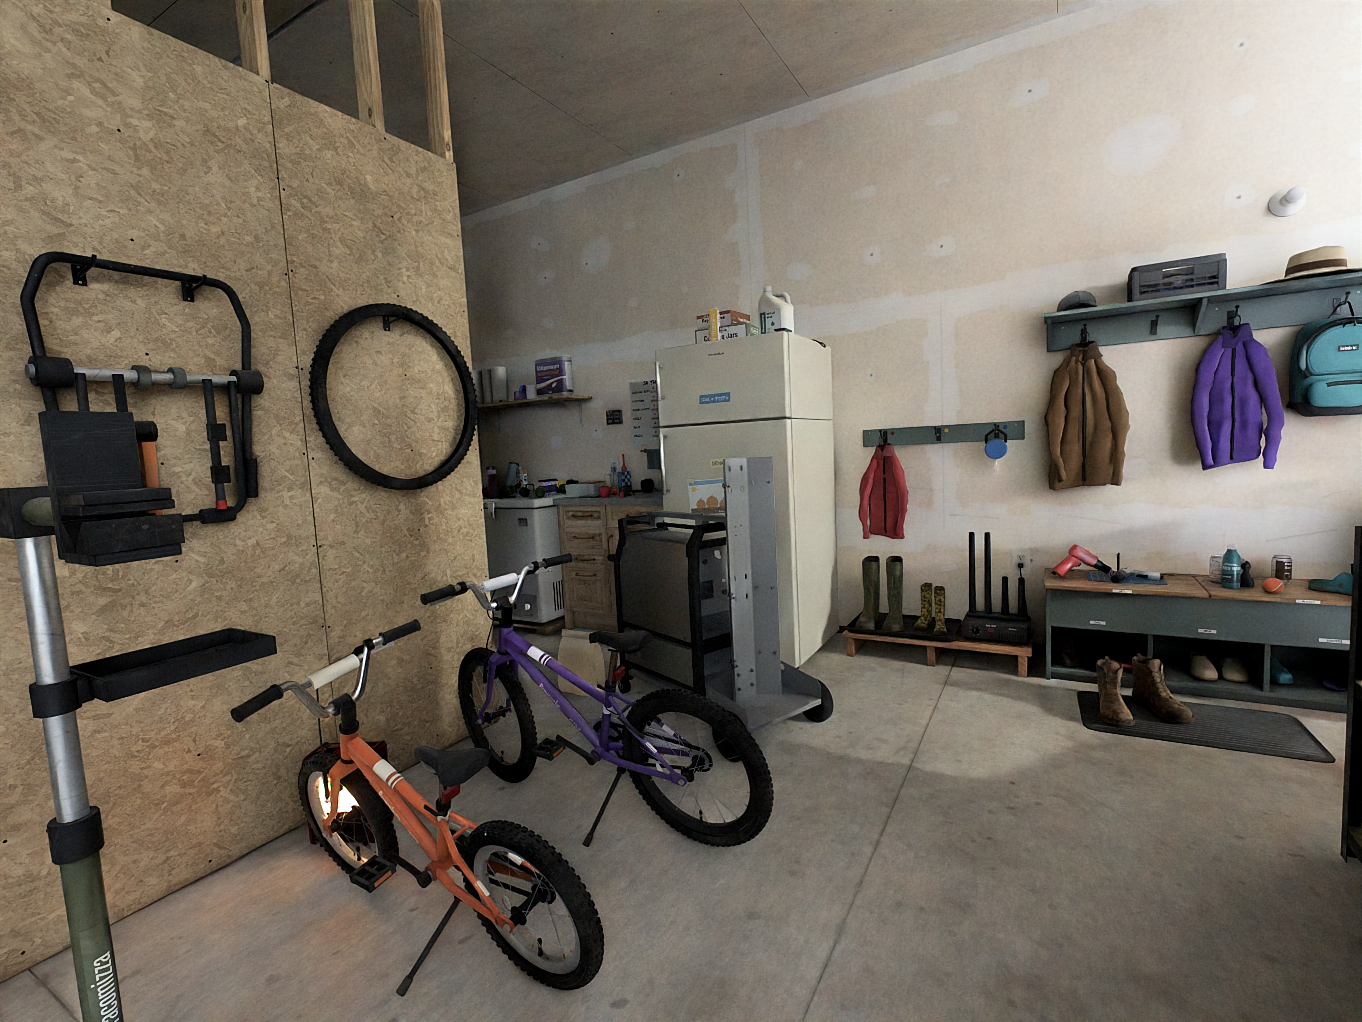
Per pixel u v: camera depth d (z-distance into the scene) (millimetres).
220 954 1584
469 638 2735
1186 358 2974
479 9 2816
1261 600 2598
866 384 3722
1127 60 2969
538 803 2197
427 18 2614
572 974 1363
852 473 3818
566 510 4211
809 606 3428
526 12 2850
